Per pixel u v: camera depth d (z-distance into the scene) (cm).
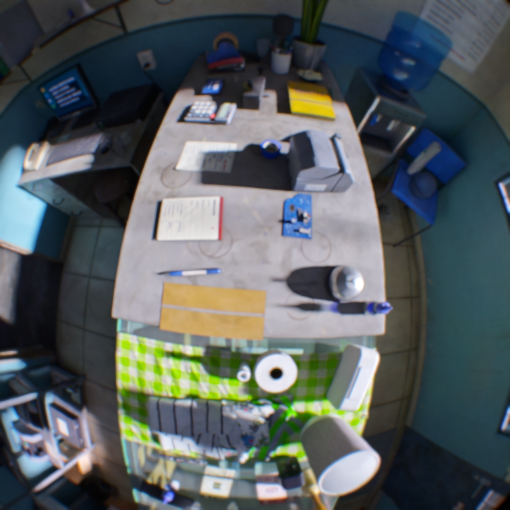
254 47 66.8
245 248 43.1
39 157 76.4
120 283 41.0
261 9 46.3
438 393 80.8
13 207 79.5
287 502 81.2
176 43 62.6
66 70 48.9
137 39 55.7
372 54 57.0
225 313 39.6
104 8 24.9
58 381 98.4
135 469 27.8
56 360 113.6
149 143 90.5
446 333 93.2
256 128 52.6
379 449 93.5
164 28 53.0
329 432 24.4
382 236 143.8
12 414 46.5
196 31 57.2
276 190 46.9
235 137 51.6
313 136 38.9
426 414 82.3
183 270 41.9
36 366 88.2
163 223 43.9
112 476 82.6
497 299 55.6
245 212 45.3
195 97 57.6
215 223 43.8
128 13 39.7
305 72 59.7
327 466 17.1
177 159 49.7
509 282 48.2
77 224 148.1
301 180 41.4
